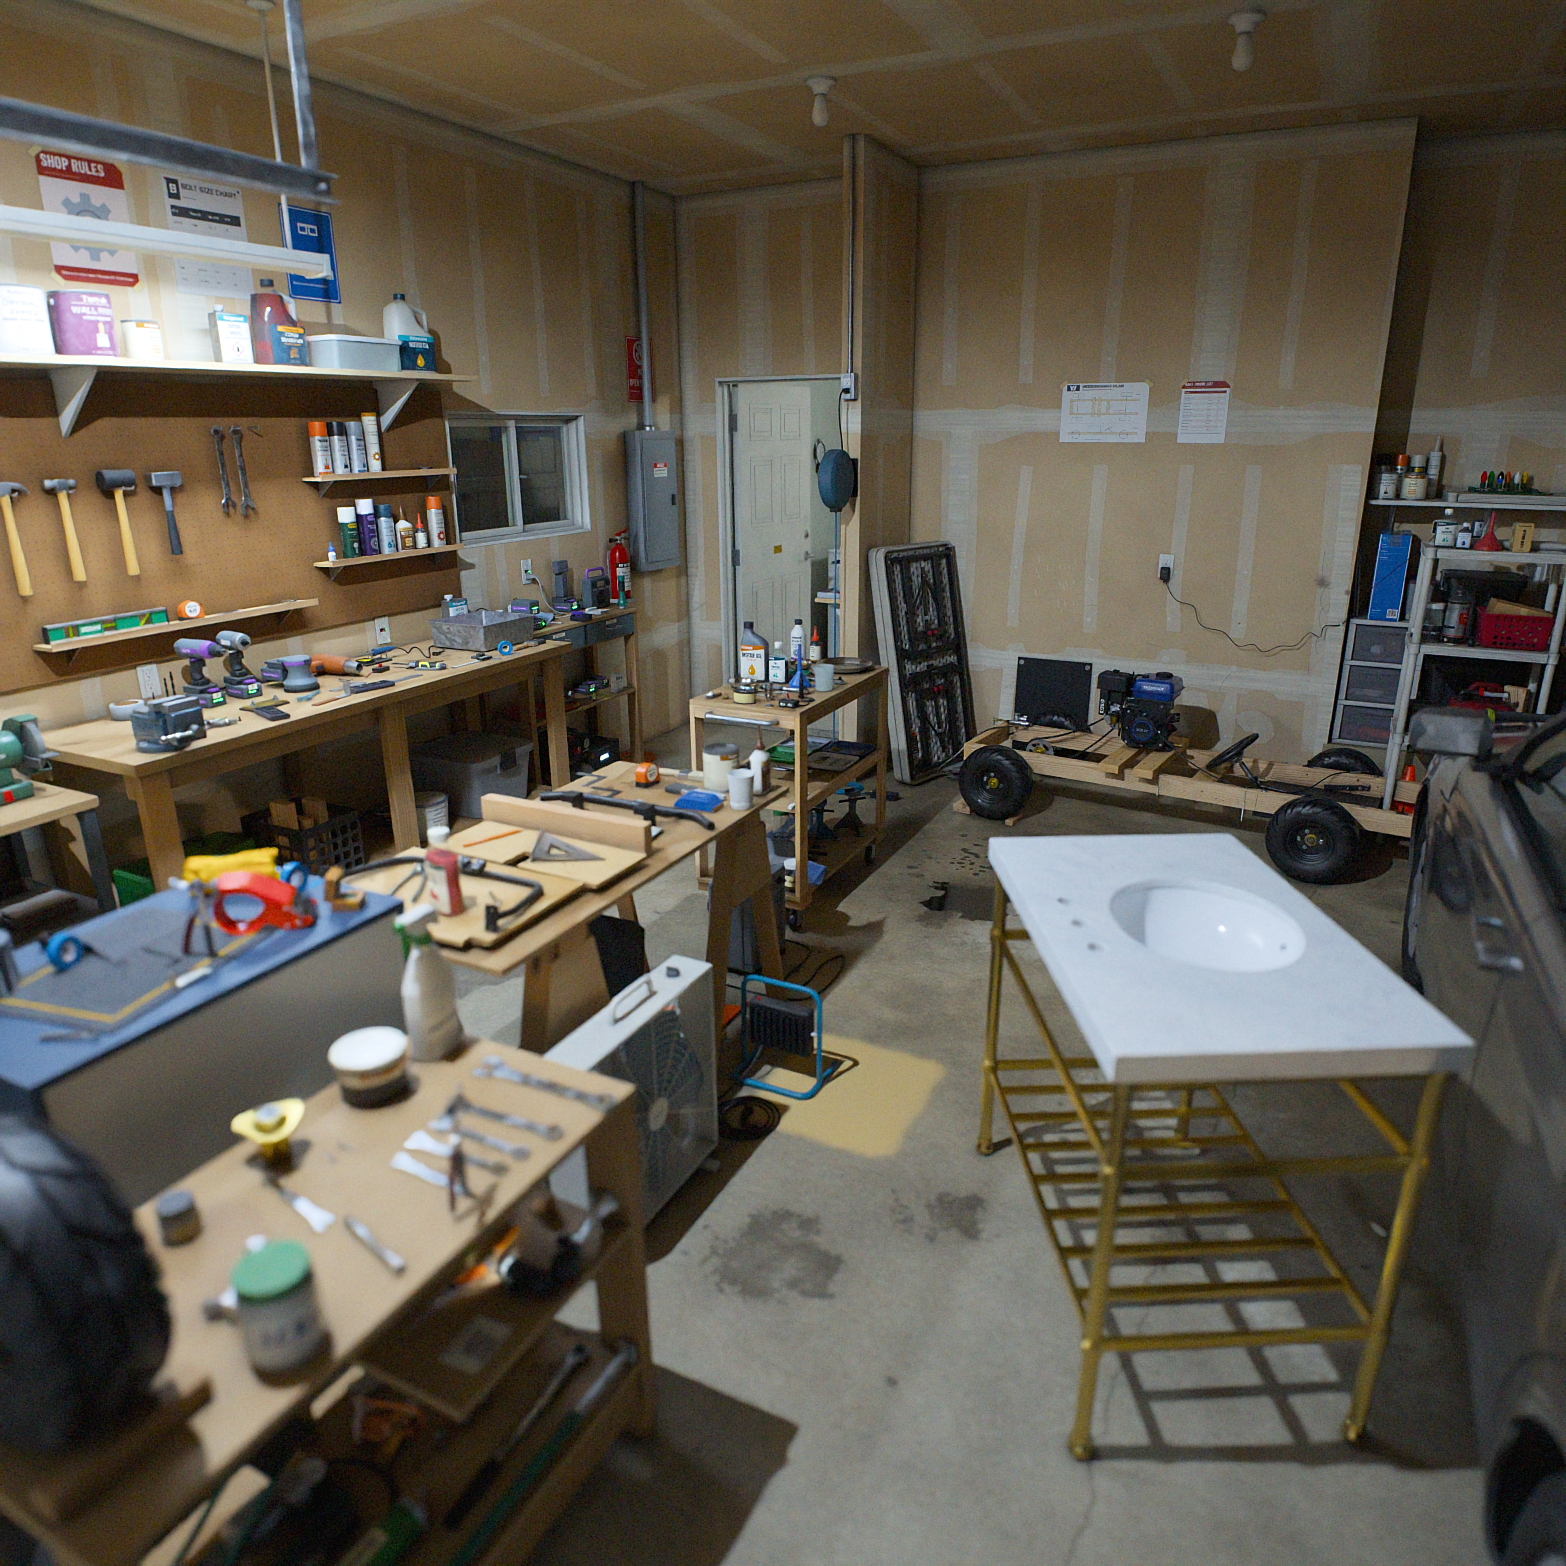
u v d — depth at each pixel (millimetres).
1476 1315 1745
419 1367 1496
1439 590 5175
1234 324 4856
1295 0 3167
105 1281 1004
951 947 3813
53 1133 1069
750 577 6653
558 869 2512
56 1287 972
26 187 3026
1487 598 4778
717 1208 2531
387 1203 1460
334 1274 1333
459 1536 1559
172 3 3103
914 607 5475
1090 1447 1889
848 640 5414
